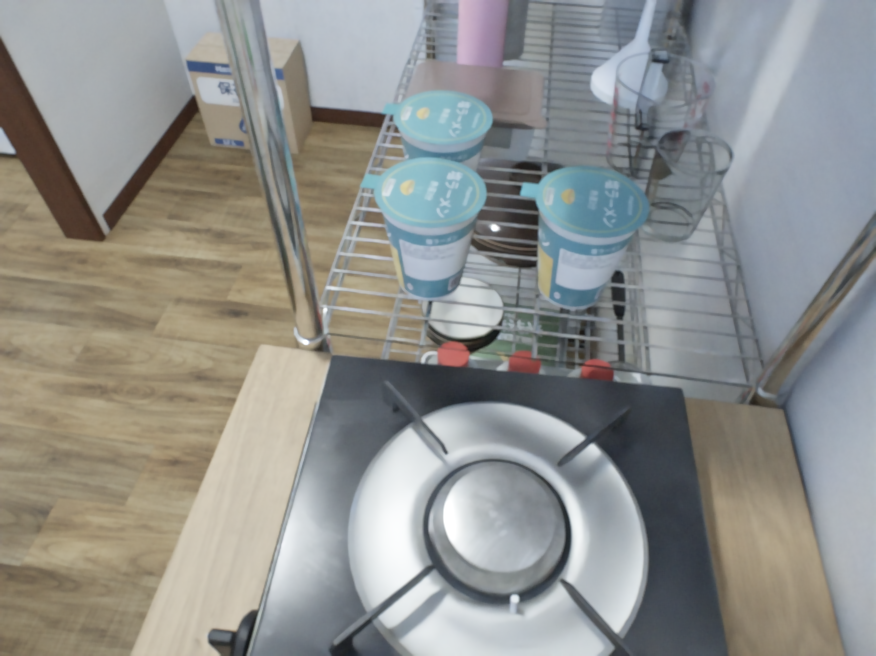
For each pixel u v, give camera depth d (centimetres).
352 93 221.0
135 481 138.4
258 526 45.3
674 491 40.9
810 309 45.4
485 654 34.4
